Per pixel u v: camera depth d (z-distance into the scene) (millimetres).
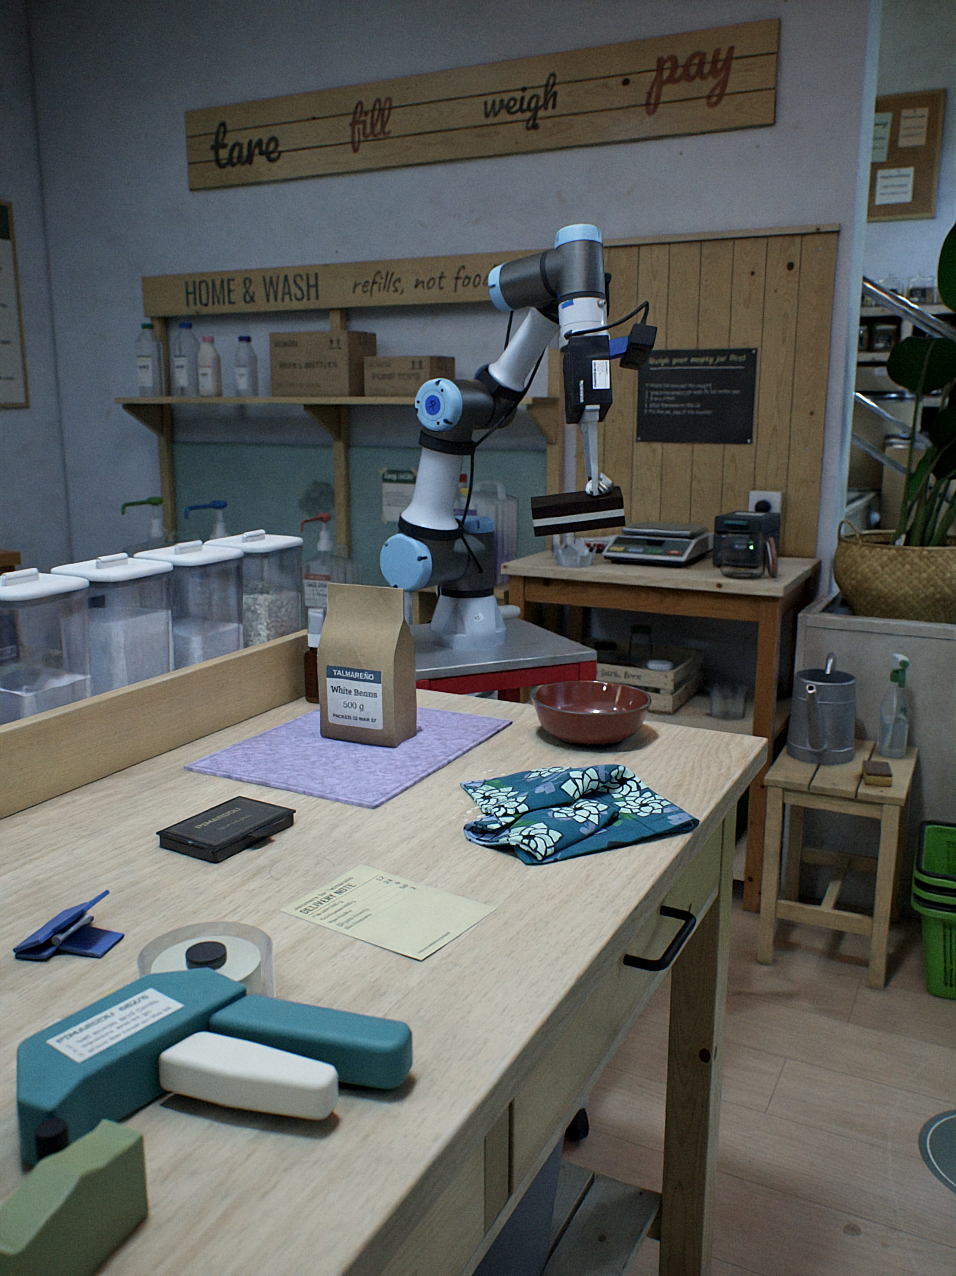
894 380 2513
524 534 3343
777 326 2887
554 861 977
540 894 914
